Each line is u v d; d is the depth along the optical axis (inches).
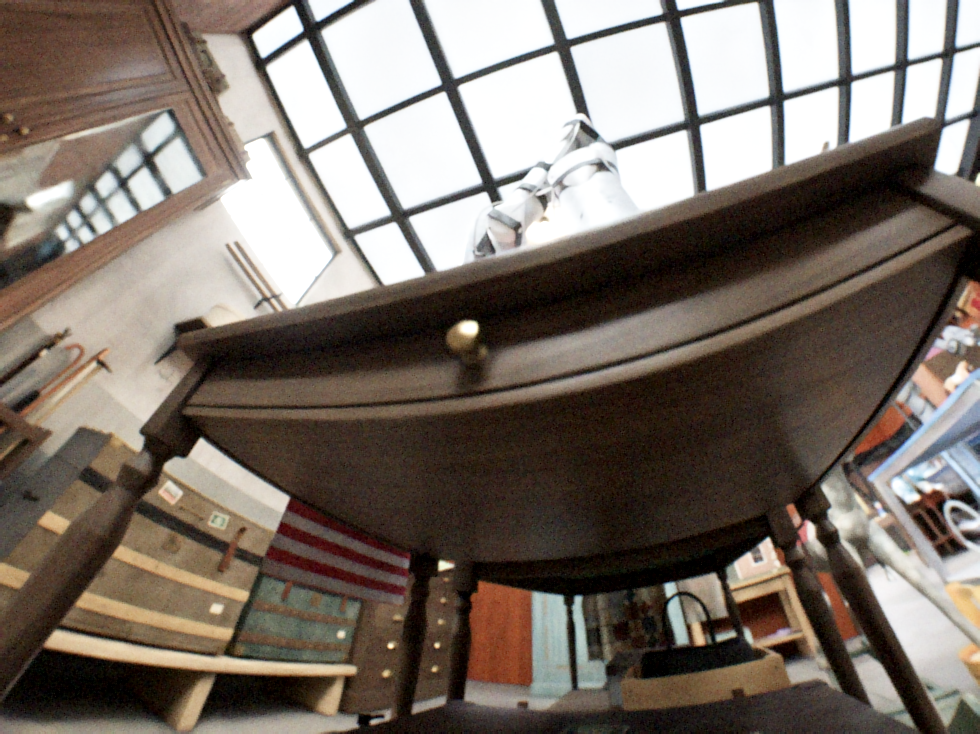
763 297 7.31
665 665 15.57
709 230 9.29
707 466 10.31
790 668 33.75
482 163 112.98
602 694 26.41
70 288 33.14
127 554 18.65
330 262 118.72
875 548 20.71
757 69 98.43
